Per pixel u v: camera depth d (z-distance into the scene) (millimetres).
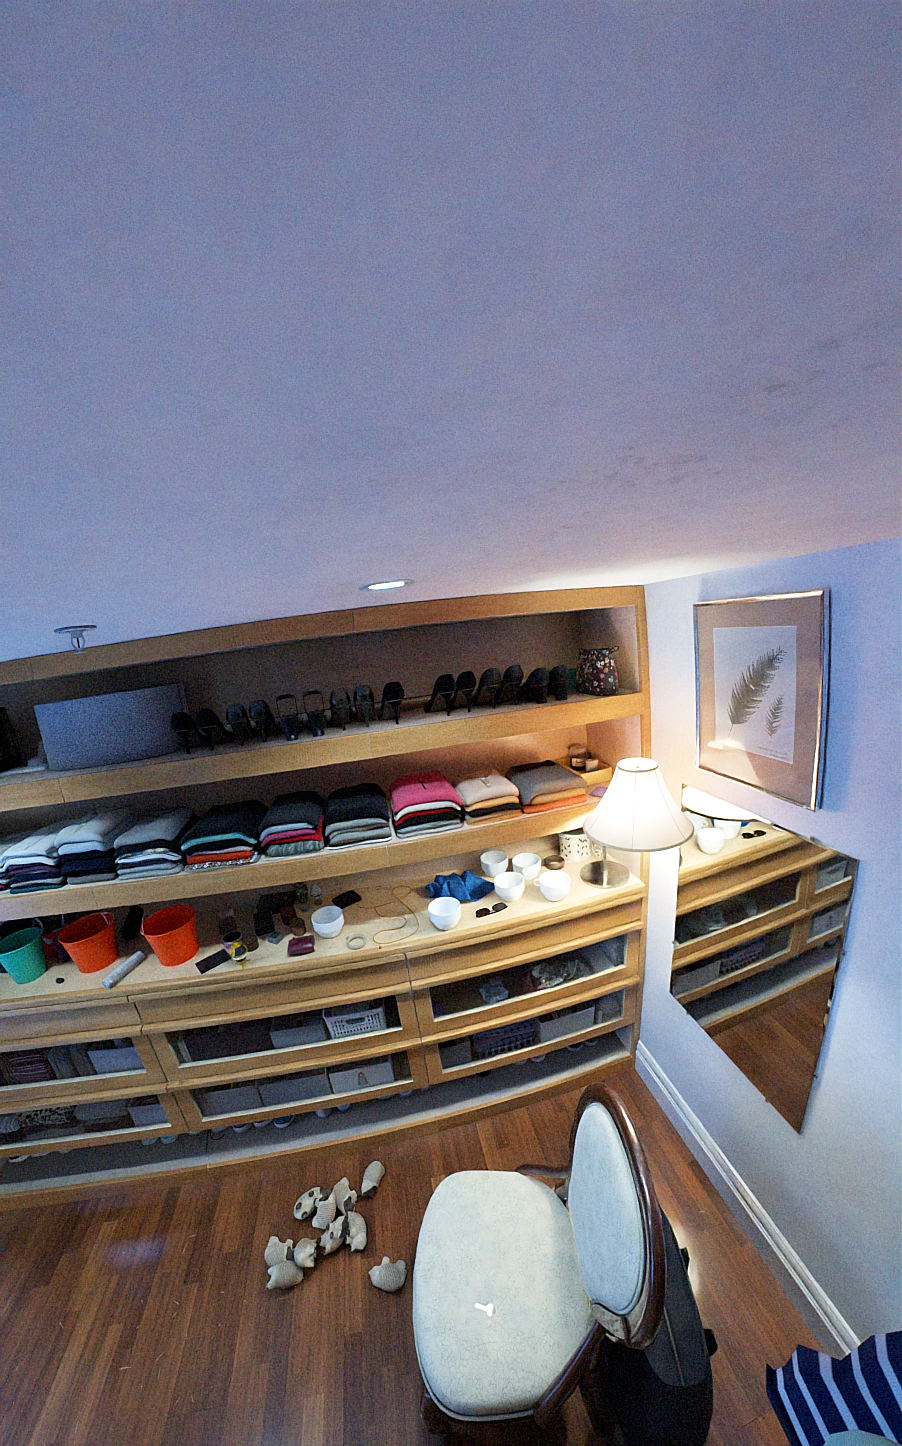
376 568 660
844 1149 845
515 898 1640
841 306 130
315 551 488
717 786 1242
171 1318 1066
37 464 182
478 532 494
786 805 998
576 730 1973
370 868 1417
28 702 1500
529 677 1525
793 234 101
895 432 238
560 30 58
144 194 78
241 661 1652
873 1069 784
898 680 706
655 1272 643
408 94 67
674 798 1457
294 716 1362
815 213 94
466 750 1884
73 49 51
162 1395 899
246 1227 1329
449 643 1802
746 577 1029
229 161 75
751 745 1079
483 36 58
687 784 1381
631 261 114
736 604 1061
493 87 67
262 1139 1599
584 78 65
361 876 1878
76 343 116
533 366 171
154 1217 1352
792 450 273
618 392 196
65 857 1255
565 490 357
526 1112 1710
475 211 95
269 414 185
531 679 1511
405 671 1784
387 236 100
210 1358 979
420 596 1189
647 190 90
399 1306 1096
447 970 1536
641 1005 1767
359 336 141
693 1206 1255
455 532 483
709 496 392
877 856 775
